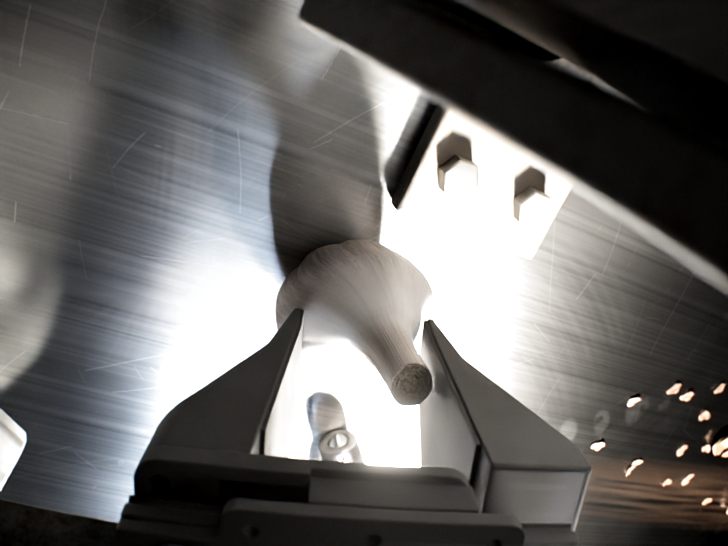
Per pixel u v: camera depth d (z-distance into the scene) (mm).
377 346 182
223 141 207
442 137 218
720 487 382
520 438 135
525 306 269
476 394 153
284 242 228
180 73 194
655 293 287
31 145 191
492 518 109
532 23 59
